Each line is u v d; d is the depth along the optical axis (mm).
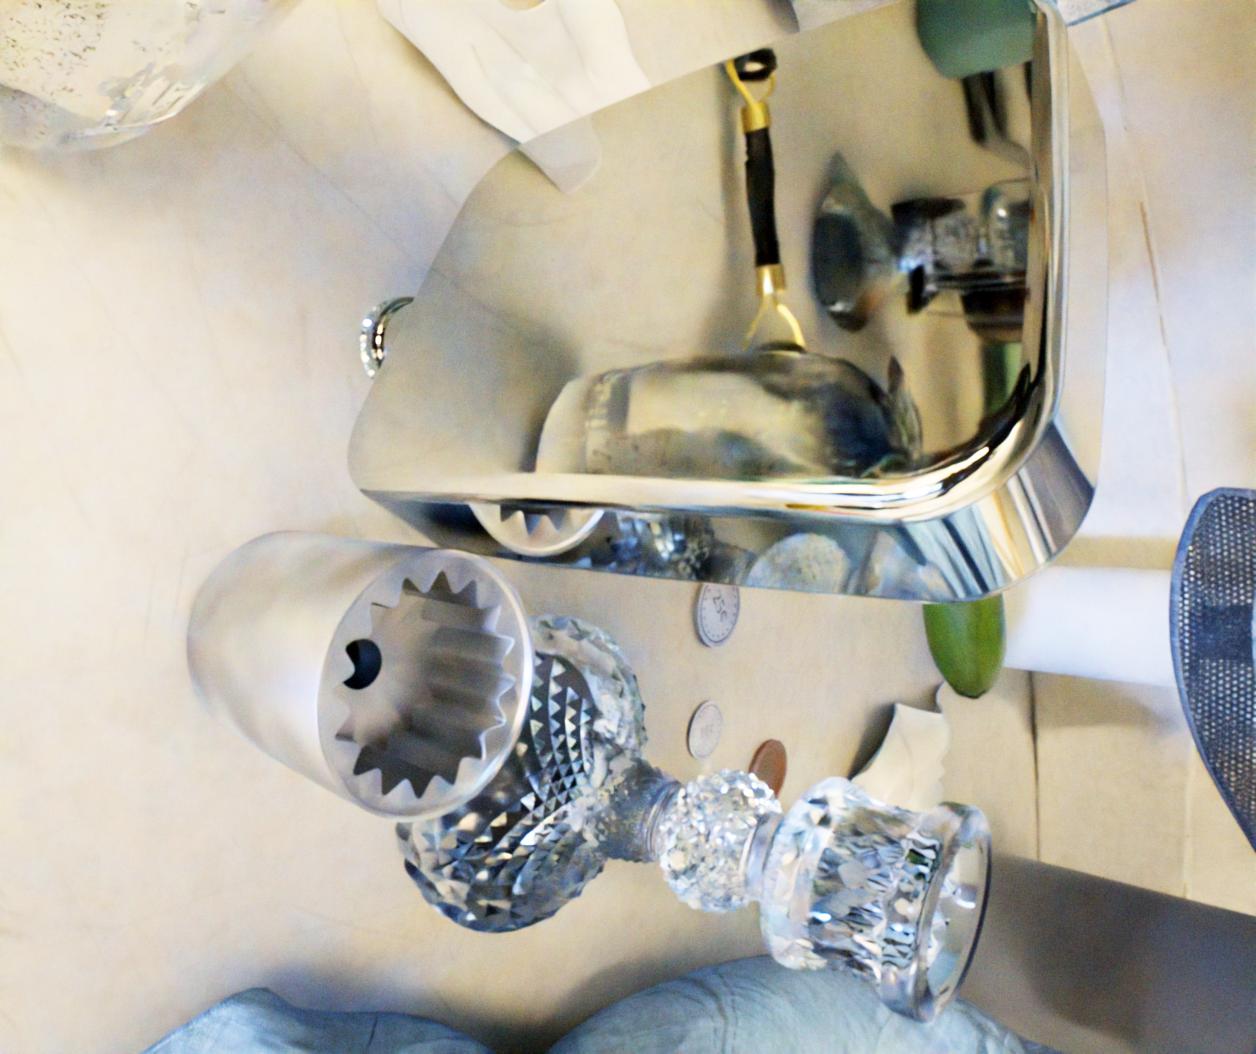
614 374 101
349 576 124
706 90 118
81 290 148
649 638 220
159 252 156
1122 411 349
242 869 155
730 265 95
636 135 127
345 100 180
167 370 155
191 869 149
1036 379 59
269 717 125
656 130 123
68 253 147
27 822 135
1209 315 317
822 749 272
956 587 70
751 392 83
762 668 251
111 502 148
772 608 255
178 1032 133
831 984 202
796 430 76
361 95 183
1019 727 410
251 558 150
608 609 212
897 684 310
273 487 165
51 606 141
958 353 66
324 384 172
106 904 140
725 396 85
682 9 255
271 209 169
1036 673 418
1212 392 324
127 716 146
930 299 71
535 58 208
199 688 148
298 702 117
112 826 142
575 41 220
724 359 88
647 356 98
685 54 252
